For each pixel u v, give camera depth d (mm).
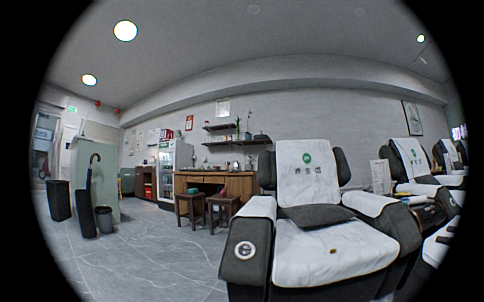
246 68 2215
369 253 285
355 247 355
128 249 730
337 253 357
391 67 1426
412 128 1454
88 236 567
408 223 281
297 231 611
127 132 3546
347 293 273
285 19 1282
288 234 594
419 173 675
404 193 553
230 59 2198
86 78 1329
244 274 341
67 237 346
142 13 808
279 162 1122
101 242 629
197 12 1107
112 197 1131
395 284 196
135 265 575
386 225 371
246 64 2227
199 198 1618
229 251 419
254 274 337
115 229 970
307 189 985
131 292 323
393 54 1157
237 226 510
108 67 1489
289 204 950
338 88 2026
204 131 2627
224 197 1452
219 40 1709
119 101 2852
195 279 622
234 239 460
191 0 887
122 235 911
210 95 2493
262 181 1108
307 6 985
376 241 331
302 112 2175
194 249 1014
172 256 838
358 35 1183
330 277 291
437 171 554
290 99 2249
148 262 668
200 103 2740
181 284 545
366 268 265
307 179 1028
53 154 1049
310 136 2105
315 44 1677
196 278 634
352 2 656
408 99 1506
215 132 2558
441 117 1021
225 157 2450
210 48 1867
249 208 688
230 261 384
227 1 998
